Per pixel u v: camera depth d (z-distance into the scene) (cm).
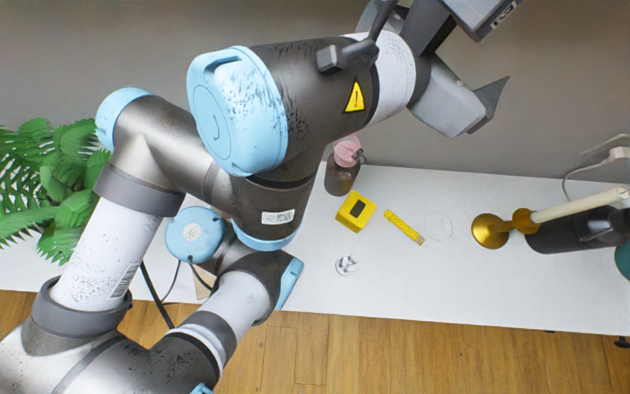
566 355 123.3
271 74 12.4
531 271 62.7
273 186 17.3
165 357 24.1
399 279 61.5
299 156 15.6
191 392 22.6
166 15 35.5
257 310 36.1
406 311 59.6
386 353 121.9
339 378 118.7
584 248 53.2
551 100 45.4
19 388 20.2
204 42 39.2
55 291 21.9
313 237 63.8
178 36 38.5
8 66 46.9
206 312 30.3
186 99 52.2
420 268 62.3
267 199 18.3
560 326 59.4
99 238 21.5
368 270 61.9
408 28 19.0
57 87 51.5
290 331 123.6
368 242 63.8
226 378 117.8
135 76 47.1
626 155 54.7
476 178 69.1
